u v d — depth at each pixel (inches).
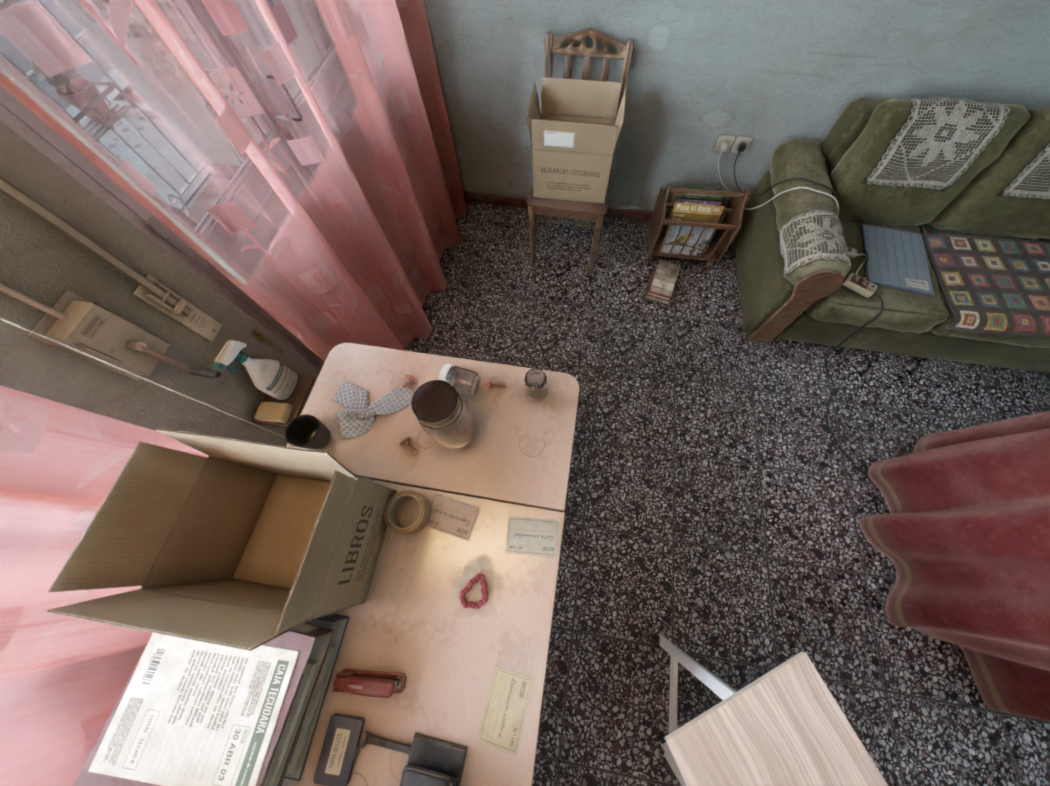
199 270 38.61
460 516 36.41
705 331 79.47
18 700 25.27
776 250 66.62
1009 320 59.52
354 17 46.93
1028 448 44.90
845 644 56.04
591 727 52.32
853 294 62.32
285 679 26.35
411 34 59.79
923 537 52.38
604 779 50.04
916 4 52.93
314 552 23.89
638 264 87.41
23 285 25.99
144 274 33.12
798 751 28.92
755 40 59.23
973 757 50.56
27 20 21.12
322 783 28.01
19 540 24.29
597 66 65.77
